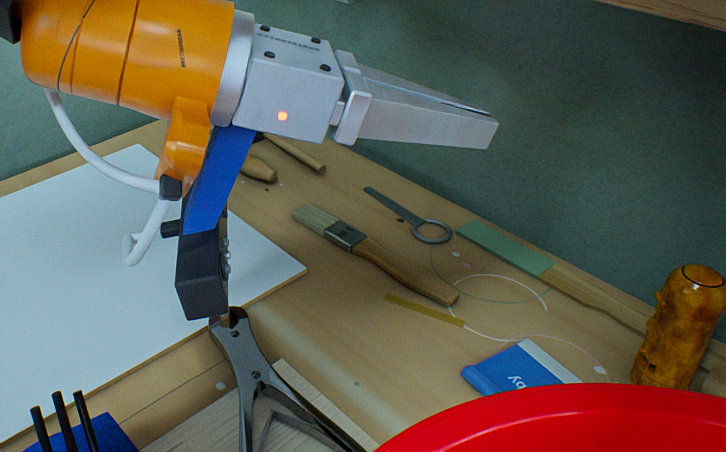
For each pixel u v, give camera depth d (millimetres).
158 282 639
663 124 560
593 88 597
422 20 721
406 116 389
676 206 574
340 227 685
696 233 568
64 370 557
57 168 836
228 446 491
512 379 523
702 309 454
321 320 593
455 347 558
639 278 623
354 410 513
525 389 247
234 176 423
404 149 806
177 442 497
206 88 369
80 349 575
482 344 559
